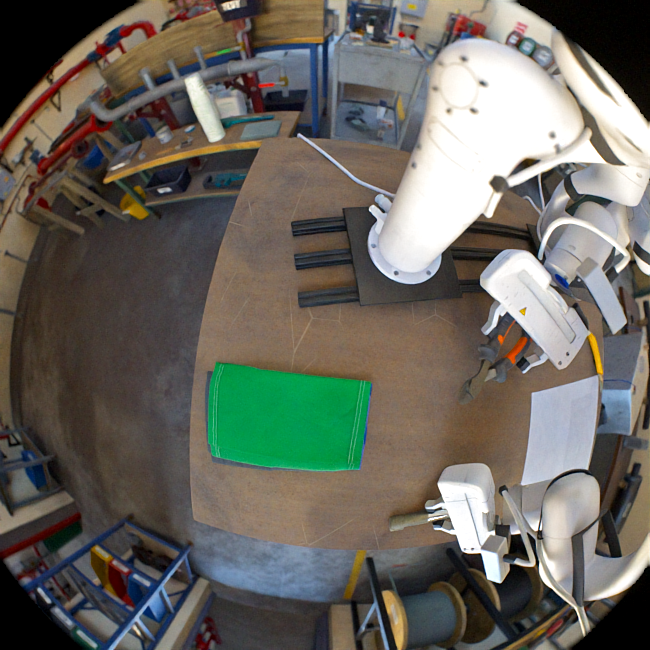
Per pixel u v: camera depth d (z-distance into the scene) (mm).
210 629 778
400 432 327
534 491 176
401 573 973
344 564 986
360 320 343
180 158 670
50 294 1135
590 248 131
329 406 314
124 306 1129
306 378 316
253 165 375
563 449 320
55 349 1083
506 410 331
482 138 82
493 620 306
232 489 312
